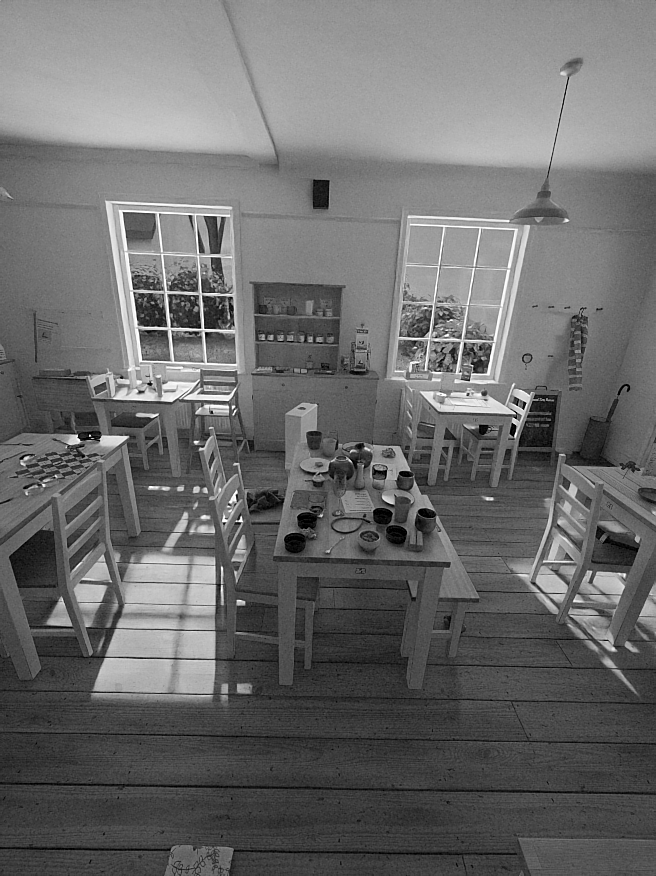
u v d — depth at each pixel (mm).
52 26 1818
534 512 3369
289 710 1720
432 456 3653
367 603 2322
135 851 1279
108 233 3835
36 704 1700
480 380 4483
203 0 1555
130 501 2706
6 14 1747
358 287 4053
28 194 3726
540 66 1967
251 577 1834
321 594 2374
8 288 4031
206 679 1839
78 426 4276
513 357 4331
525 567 2686
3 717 1645
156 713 1685
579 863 735
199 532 2909
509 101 2339
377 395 4480
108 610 2194
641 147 2959
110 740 1580
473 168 3602
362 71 2083
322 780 1483
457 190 3740
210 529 2949
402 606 2312
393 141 3055
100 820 1347
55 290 4042
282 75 2158
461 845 1324
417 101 2389
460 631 1933
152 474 3738
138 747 1561
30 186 3703
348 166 3623
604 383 4447
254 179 3695
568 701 1814
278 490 2550
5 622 1665
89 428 4285
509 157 3301
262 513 2347
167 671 1868
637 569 1960
